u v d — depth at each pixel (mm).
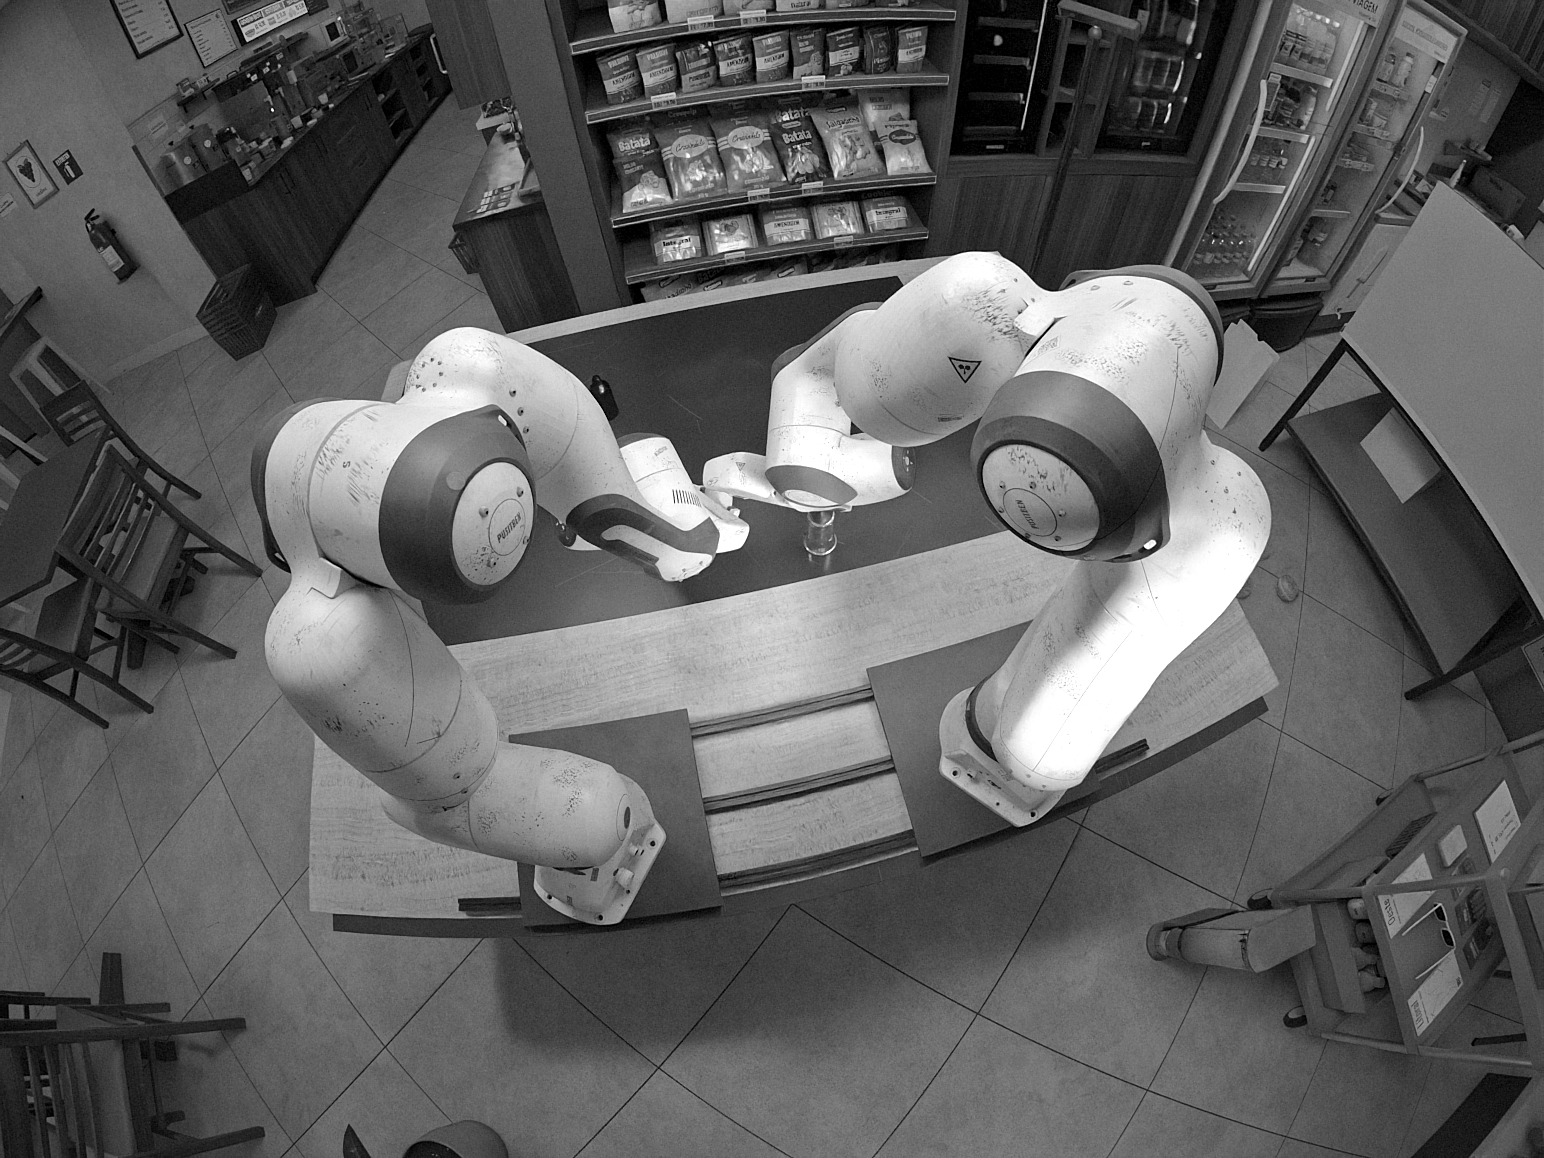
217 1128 604
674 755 775
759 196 1467
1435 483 1625
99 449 1422
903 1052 1003
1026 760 431
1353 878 854
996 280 321
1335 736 1325
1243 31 1175
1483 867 612
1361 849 983
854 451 632
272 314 3035
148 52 1873
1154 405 242
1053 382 254
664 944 1208
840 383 451
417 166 4365
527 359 388
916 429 408
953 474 1082
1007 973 1106
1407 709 1307
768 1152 844
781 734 814
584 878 593
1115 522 241
